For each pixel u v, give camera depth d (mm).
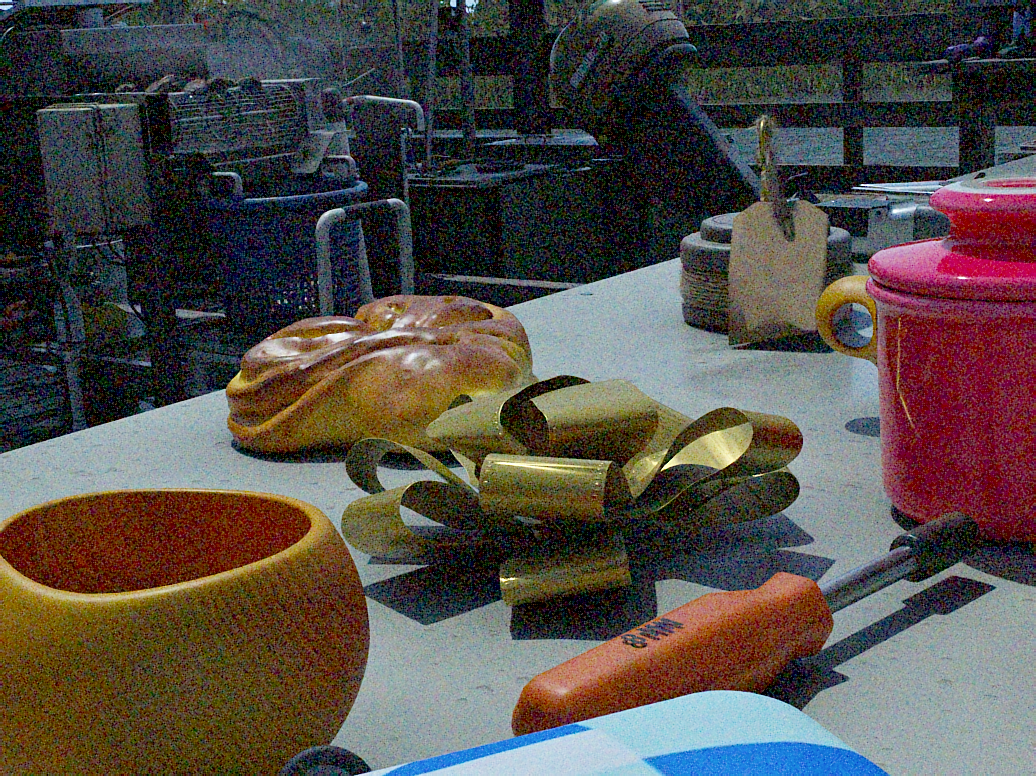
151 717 309
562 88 6616
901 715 388
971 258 493
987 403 485
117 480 640
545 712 354
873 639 435
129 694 308
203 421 730
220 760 316
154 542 388
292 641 322
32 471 661
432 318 696
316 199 3833
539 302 985
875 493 563
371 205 3857
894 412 516
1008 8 4338
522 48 9736
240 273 3911
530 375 708
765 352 804
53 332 4559
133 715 309
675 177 6510
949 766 361
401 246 3984
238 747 317
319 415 652
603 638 447
